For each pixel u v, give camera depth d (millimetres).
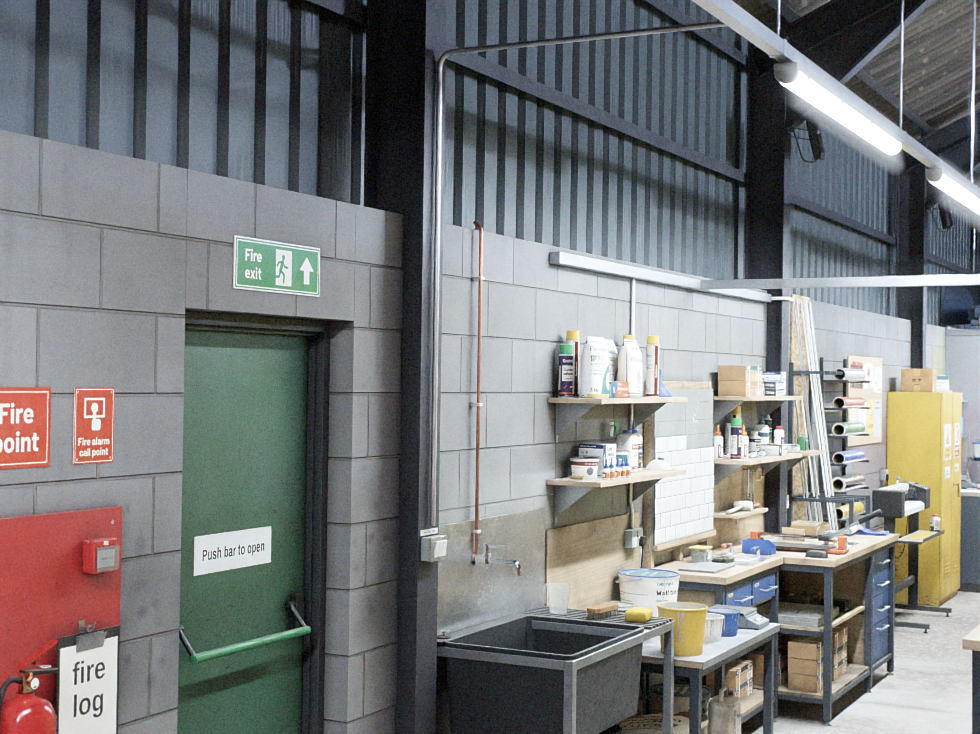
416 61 5287
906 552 12430
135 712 4034
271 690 4858
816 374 10458
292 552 4958
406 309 5289
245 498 4721
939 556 12322
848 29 9143
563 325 6554
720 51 9187
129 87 4363
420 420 5176
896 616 11775
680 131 8535
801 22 9293
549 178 6929
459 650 5350
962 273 17086
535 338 6295
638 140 7945
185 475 4452
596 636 5879
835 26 9193
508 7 6528
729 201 9361
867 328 11861
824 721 7974
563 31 7057
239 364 4687
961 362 14879
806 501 10197
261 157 4912
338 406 5029
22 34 3940
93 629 3858
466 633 5575
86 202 3846
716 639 6510
